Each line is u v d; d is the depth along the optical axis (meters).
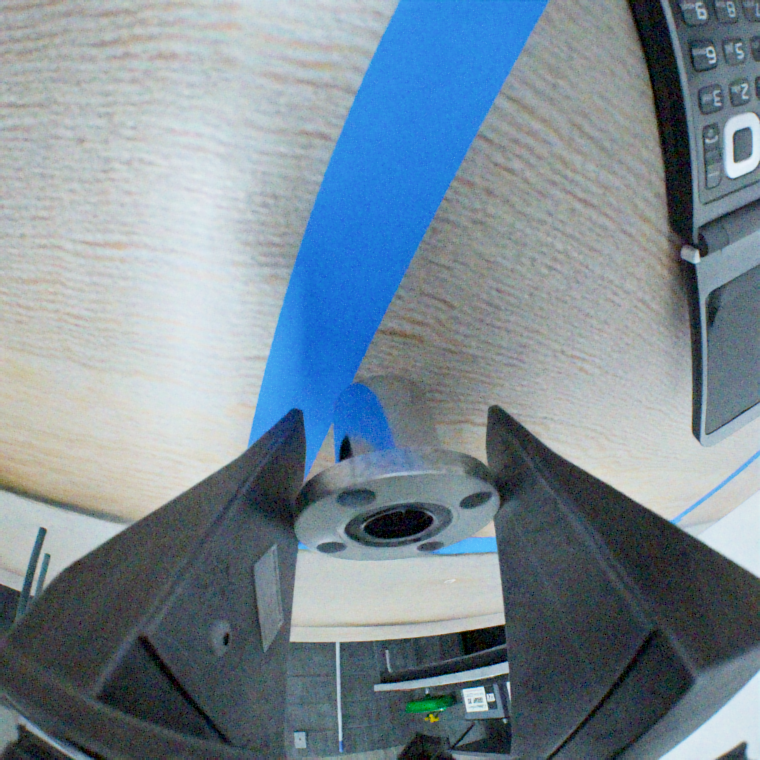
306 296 0.079
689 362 0.113
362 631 0.407
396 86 0.051
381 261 0.076
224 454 0.116
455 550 0.206
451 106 0.054
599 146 0.060
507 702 0.924
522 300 0.087
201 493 0.056
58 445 0.104
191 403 0.098
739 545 0.346
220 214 0.064
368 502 0.072
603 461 0.155
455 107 0.055
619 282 0.085
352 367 0.096
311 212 0.067
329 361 0.093
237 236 0.067
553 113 0.056
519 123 0.057
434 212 0.069
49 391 0.086
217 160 0.056
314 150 0.058
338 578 0.222
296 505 0.076
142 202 0.058
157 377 0.089
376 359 0.095
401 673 1.359
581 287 0.086
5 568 0.228
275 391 0.098
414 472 0.066
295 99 0.051
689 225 0.065
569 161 0.063
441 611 0.360
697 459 0.185
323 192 0.064
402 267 0.077
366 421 0.088
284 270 0.074
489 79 0.051
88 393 0.089
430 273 0.079
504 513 0.079
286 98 0.051
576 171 0.064
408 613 0.342
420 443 0.084
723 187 0.057
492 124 0.057
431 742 1.775
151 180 0.056
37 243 0.057
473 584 0.283
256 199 0.063
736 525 0.361
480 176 0.065
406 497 0.072
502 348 0.097
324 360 0.093
